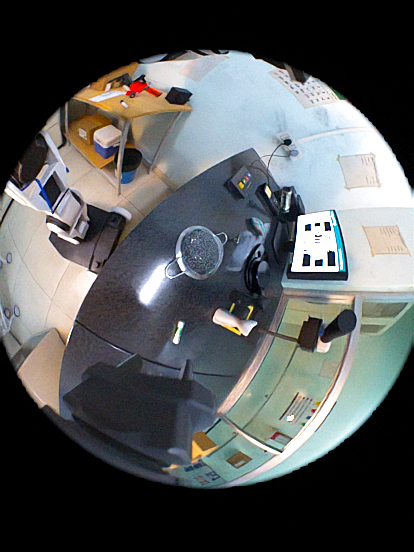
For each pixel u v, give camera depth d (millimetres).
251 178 417
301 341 193
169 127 498
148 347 221
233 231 368
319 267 333
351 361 152
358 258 293
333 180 369
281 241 556
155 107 231
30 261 309
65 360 95
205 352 306
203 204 305
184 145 680
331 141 187
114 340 180
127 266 206
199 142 623
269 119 298
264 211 492
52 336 363
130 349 197
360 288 253
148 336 223
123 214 779
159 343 236
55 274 534
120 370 66
